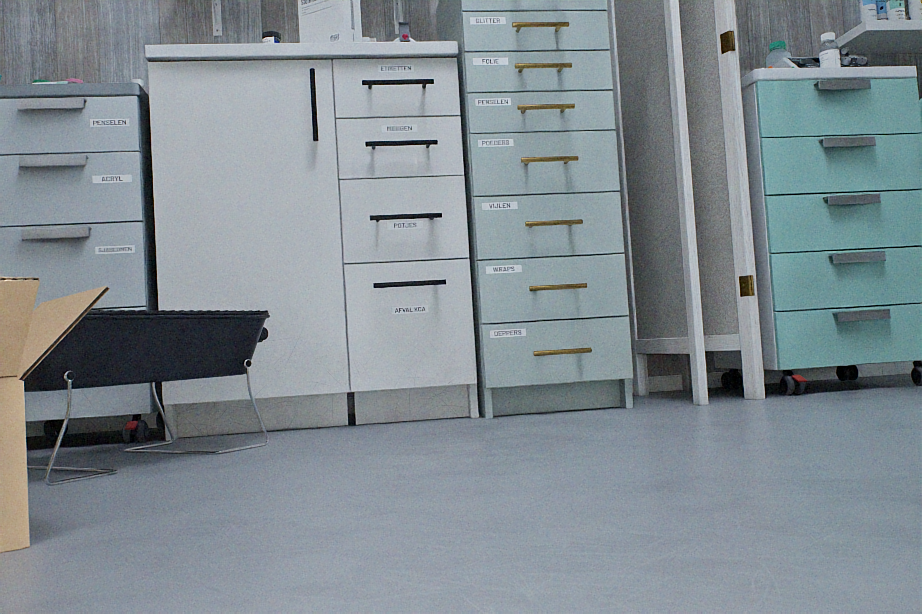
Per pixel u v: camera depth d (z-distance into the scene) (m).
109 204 1.881
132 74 2.343
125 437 1.854
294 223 1.931
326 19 2.007
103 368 1.357
